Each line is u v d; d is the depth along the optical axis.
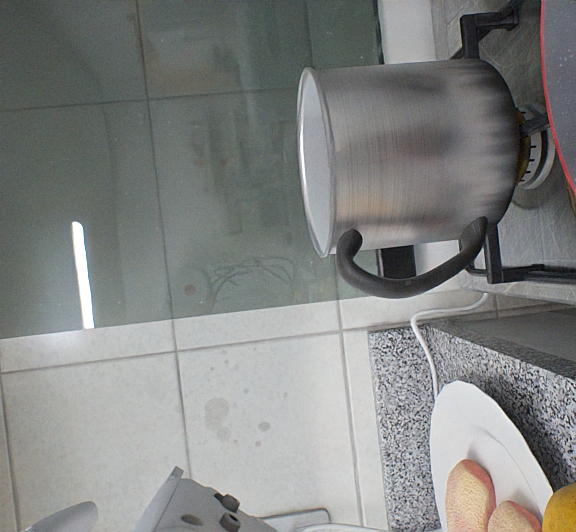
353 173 0.303
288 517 0.577
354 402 0.592
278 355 0.583
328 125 0.298
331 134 0.298
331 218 0.313
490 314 0.608
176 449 0.572
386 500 0.583
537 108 0.359
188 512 0.134
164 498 0.146
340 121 0.301
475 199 0.323
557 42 0.209
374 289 0.320
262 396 0.581
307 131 0.419
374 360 0.573
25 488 0.556
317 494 0.588
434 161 0.307
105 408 0.564
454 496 0.447
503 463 0.411
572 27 0.207
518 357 0.393
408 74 0.322
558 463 0.348
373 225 0.326
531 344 0.448
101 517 0.564
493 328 0.541
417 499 0.578
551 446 0.354
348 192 0.307
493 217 0.338
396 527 0.576
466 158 0.309
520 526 0.354
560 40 0.209
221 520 0.139
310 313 0.587
